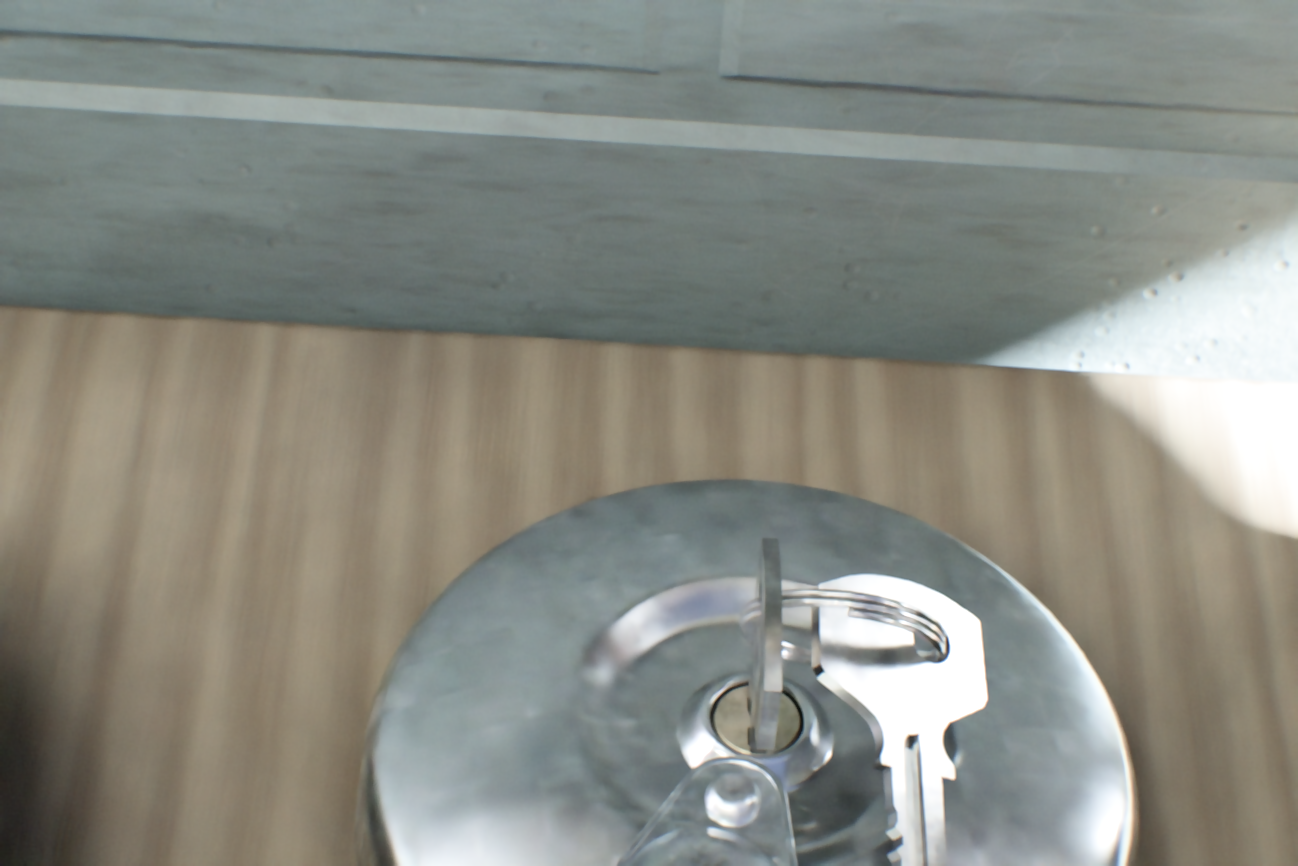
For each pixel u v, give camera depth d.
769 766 0.353
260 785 0.381
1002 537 0.418
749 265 0.440
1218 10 0.403
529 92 0.420
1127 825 0.359
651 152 0.425
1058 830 0.353
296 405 0.430
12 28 0.413
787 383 0.438
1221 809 0.386
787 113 0.422
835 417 0.434
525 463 0.424
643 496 0.390
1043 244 0.435
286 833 0.376
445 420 0.429
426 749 0.358
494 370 0.437
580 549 0.380
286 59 0.418
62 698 0.390
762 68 0.413
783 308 0.446
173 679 0.393
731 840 0.340
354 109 0.423
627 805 0.350
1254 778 0.390
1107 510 0.423
